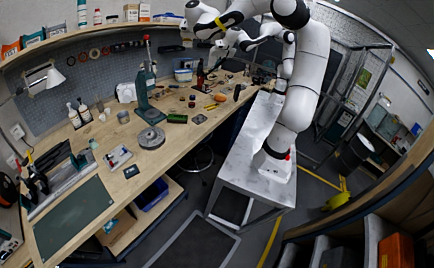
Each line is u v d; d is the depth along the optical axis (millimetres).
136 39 748
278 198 481
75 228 218
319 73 292
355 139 1450
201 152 1742
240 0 325
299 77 331
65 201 266
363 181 1527
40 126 373
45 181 256
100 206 318
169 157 555
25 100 241
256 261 794
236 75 1678
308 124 326
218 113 880
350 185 1472
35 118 330
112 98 843
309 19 222
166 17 678
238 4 337
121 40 658
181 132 688
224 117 868
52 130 473
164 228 956
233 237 975
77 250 333
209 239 942
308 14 213
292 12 223
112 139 565
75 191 315
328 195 1352
